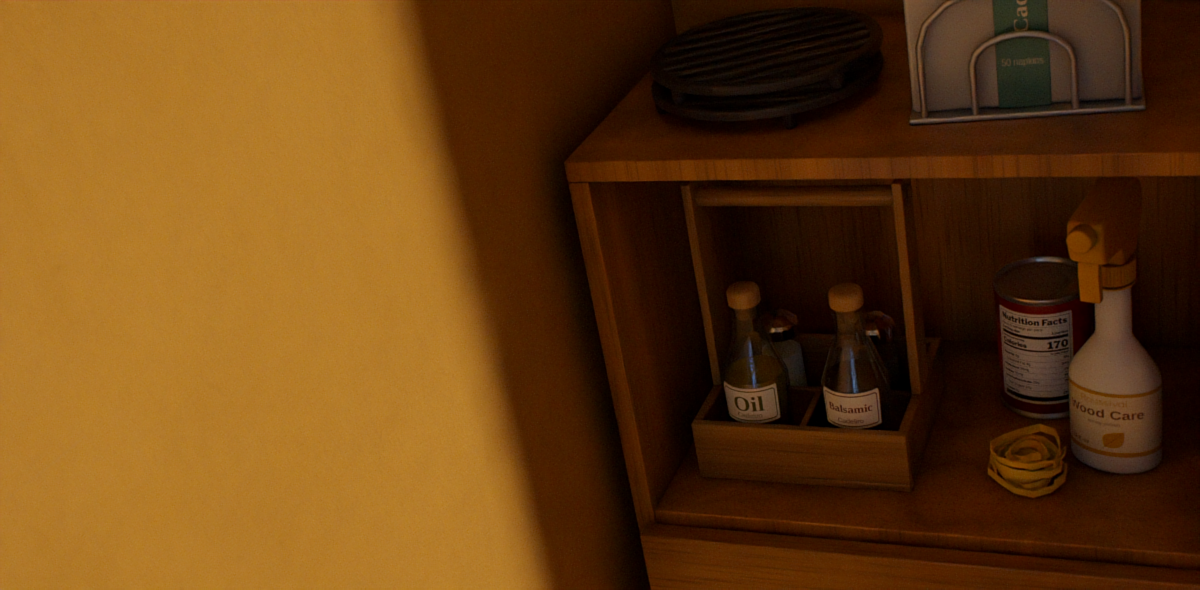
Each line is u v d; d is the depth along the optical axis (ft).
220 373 2.444
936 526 3.624
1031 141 3.095
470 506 3.234
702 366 4.213
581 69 3.706
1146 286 4.078
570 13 3.640
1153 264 4.040
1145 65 3.351
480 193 3.242
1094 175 3.009
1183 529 3.445
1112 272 3.445
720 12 4.215
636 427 3.778
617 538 3.986
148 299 2.281
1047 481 3.658
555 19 3.564
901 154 3.156
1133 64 3.123
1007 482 3.666
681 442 4.074
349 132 2.772
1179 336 4.114
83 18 2.140
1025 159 3.046
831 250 4.388
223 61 2.432
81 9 2.136
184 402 2.363
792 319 4.062
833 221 4.339
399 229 2.941
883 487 3.786
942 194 4.170
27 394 2.059
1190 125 3.024
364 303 2.832
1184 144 2.950
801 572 3.722
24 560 2.060
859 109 3.425
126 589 2.249
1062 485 3.675
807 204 3.725
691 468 4.037
